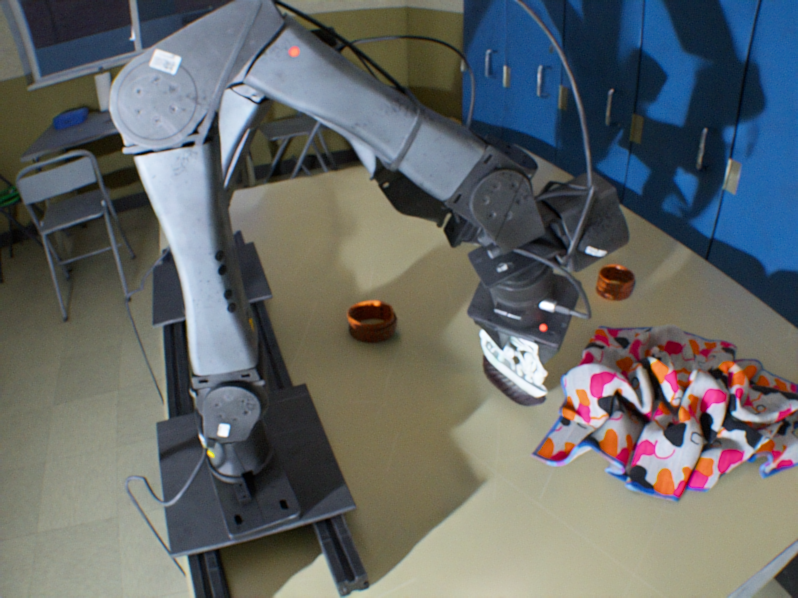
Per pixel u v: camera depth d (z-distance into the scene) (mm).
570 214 423
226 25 275
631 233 1013
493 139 605
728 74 849
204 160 326
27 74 2538
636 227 1035
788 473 513
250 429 461
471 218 400
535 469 564
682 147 1039
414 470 570
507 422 623
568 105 1382
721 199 978
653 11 971
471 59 1803
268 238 1023
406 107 340
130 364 1975
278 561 477
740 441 528
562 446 583
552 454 574
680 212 1102
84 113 2578
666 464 528
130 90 281
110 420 1720
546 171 1287
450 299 836
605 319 782
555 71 1386
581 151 1390
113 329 2170
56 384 1869
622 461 534
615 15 1087
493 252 425
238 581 456
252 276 839
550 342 511
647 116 1112
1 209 2362
